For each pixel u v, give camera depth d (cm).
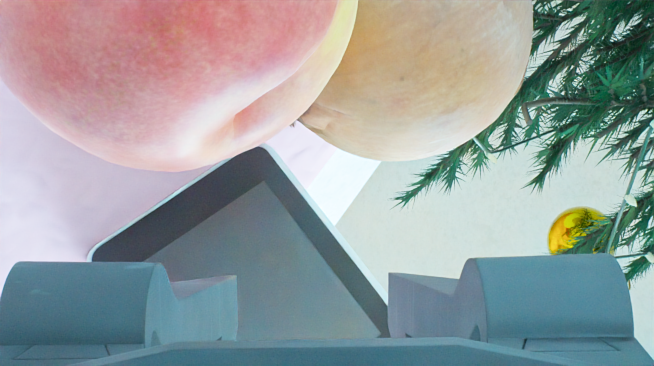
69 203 38.5
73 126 24.9
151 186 40.6
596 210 92.7
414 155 32.6
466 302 18.1
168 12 22.9
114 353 16.5
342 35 26.6
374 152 32.5
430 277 22.9
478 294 17.4
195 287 21.5
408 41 29.9
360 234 137.3
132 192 40.2
